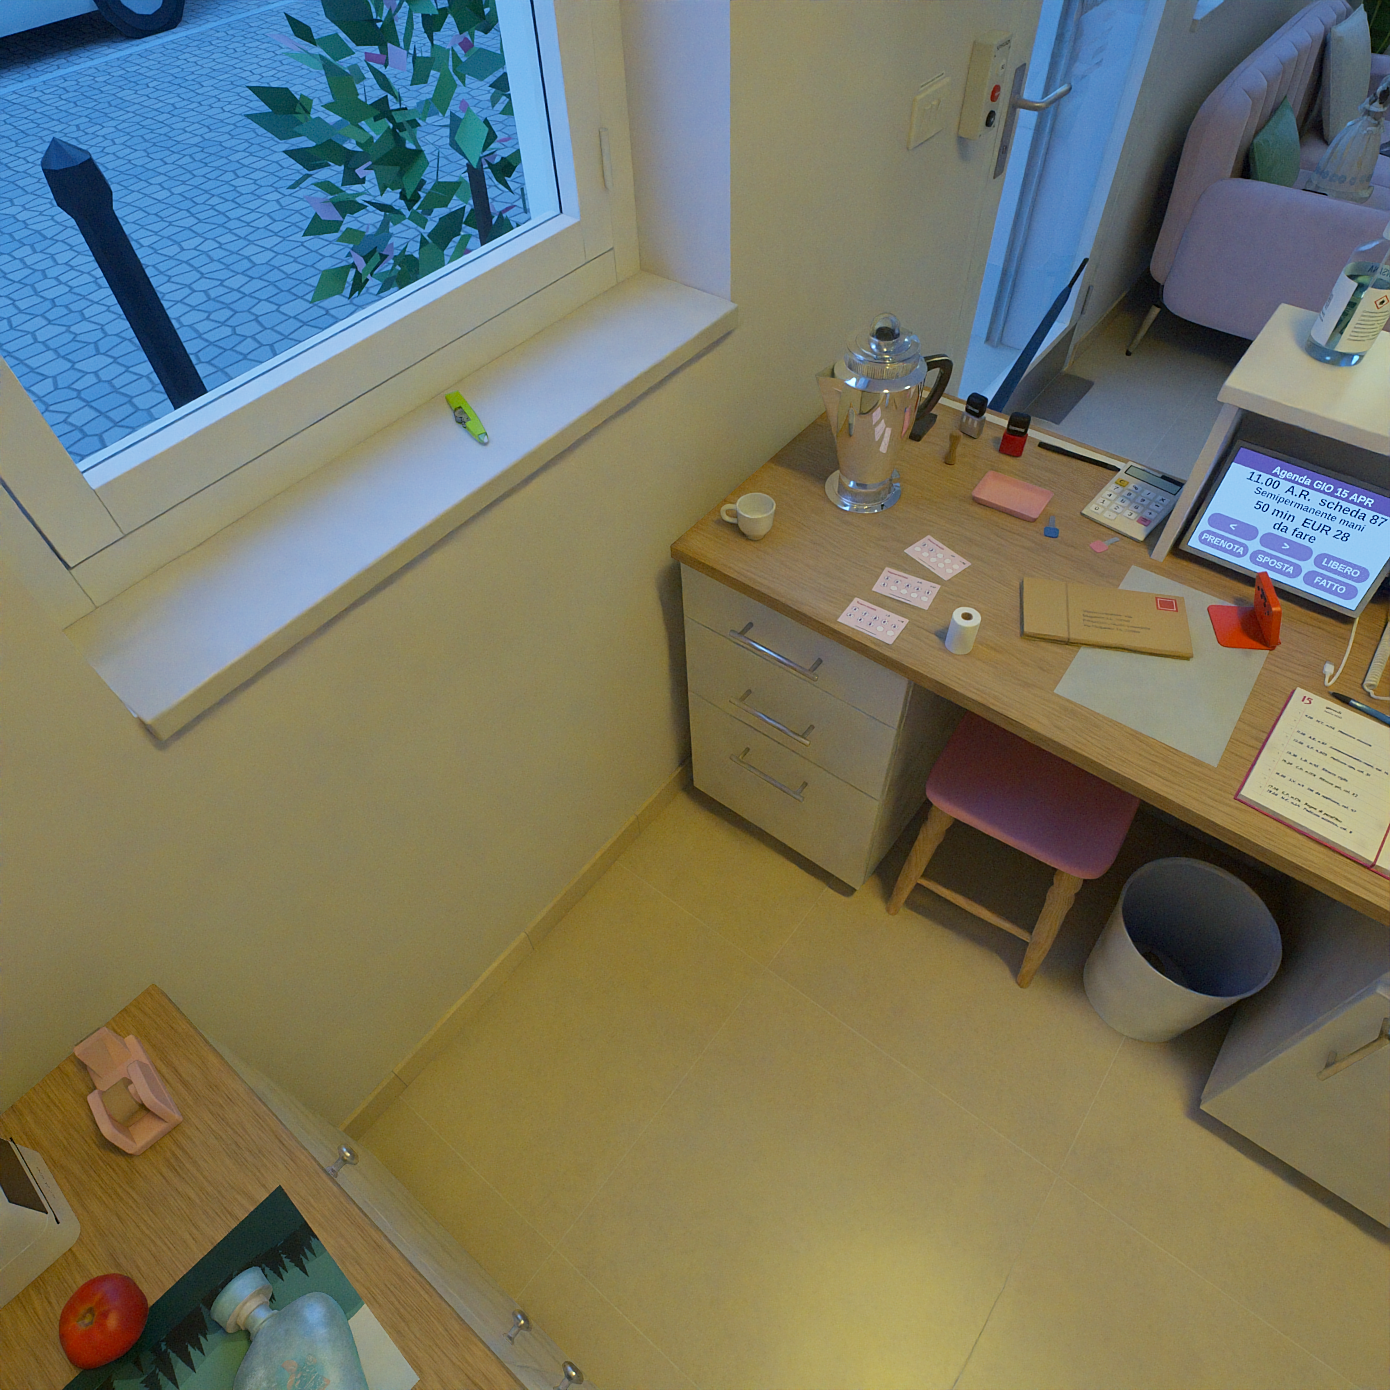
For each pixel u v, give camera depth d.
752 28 1.067
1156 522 1.361
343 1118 1.517
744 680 1.525
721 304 1.287
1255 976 1.465
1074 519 1.391
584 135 1.153
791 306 1.436
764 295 1.359
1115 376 2.966
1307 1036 1.205
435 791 1.287
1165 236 2.722
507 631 1.245
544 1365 1.005
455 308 1.121
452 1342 0.729
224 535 1.005
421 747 1.214
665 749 1.860
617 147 1.212
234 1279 0.724
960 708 1.698
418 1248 0.968
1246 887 1.503
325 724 1.050
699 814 1.967
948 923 1.787
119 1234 0.786
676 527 1.475
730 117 1.111
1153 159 2.678
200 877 1.006
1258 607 1.228
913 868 1.646
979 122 1.571
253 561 0.976
